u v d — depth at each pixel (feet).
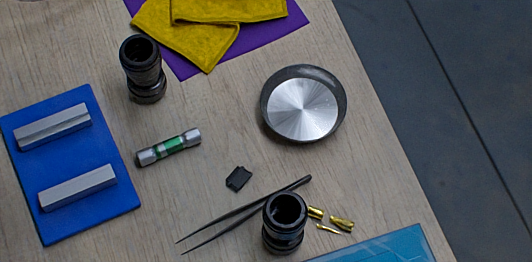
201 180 2.092
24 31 2.275
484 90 5.119
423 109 5.053
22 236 2.020
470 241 4.692
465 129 5.000
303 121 2.163
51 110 2.149
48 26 2.283
